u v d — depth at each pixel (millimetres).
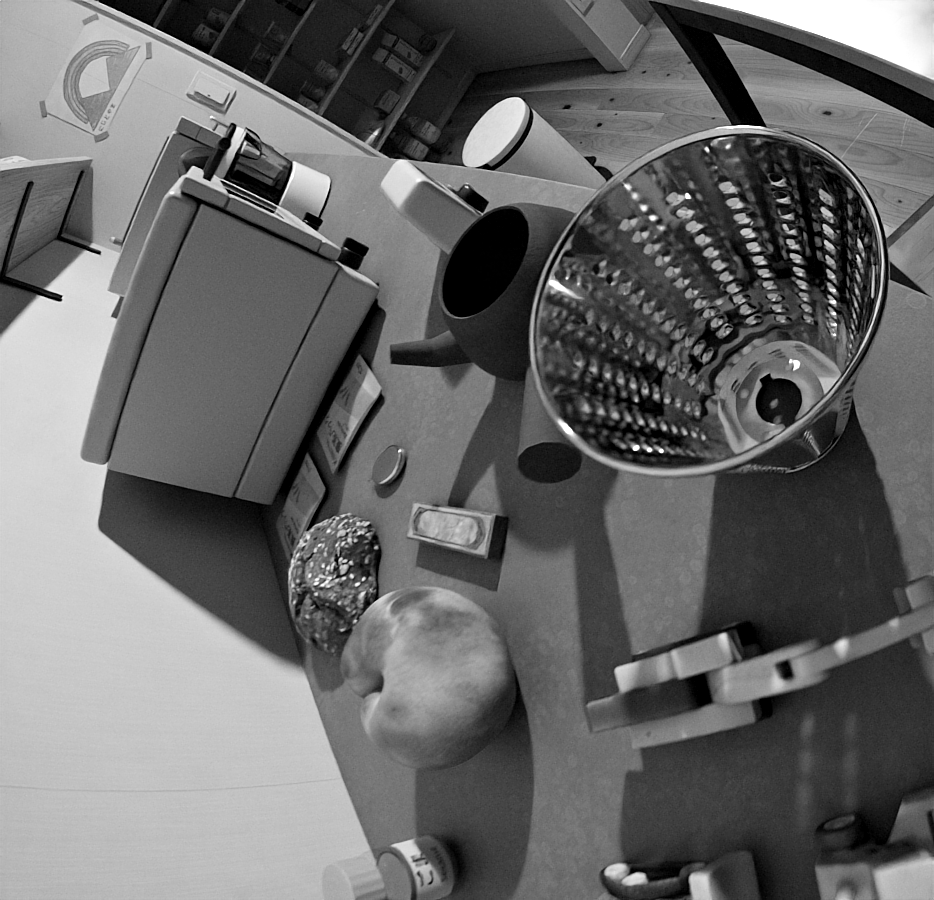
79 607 339
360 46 1917
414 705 202
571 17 1397
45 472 430
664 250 165
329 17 1985
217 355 421
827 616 155
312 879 264
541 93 1934
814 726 146
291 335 446
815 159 99
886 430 153
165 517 496
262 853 264
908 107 196
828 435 136
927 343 145
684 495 213
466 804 255
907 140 798
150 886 205
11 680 253
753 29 270
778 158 112
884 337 159
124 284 813
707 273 171
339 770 353
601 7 1378
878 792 121
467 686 209
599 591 234
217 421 454
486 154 1288
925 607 103
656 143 1385
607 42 1466
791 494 177
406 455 384
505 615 273
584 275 165
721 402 206
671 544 212
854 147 901
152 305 371
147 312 371
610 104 1584
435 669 211
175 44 965
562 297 164
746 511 190
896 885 86
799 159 105
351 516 395
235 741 329
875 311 82
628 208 154
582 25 1414
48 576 341
